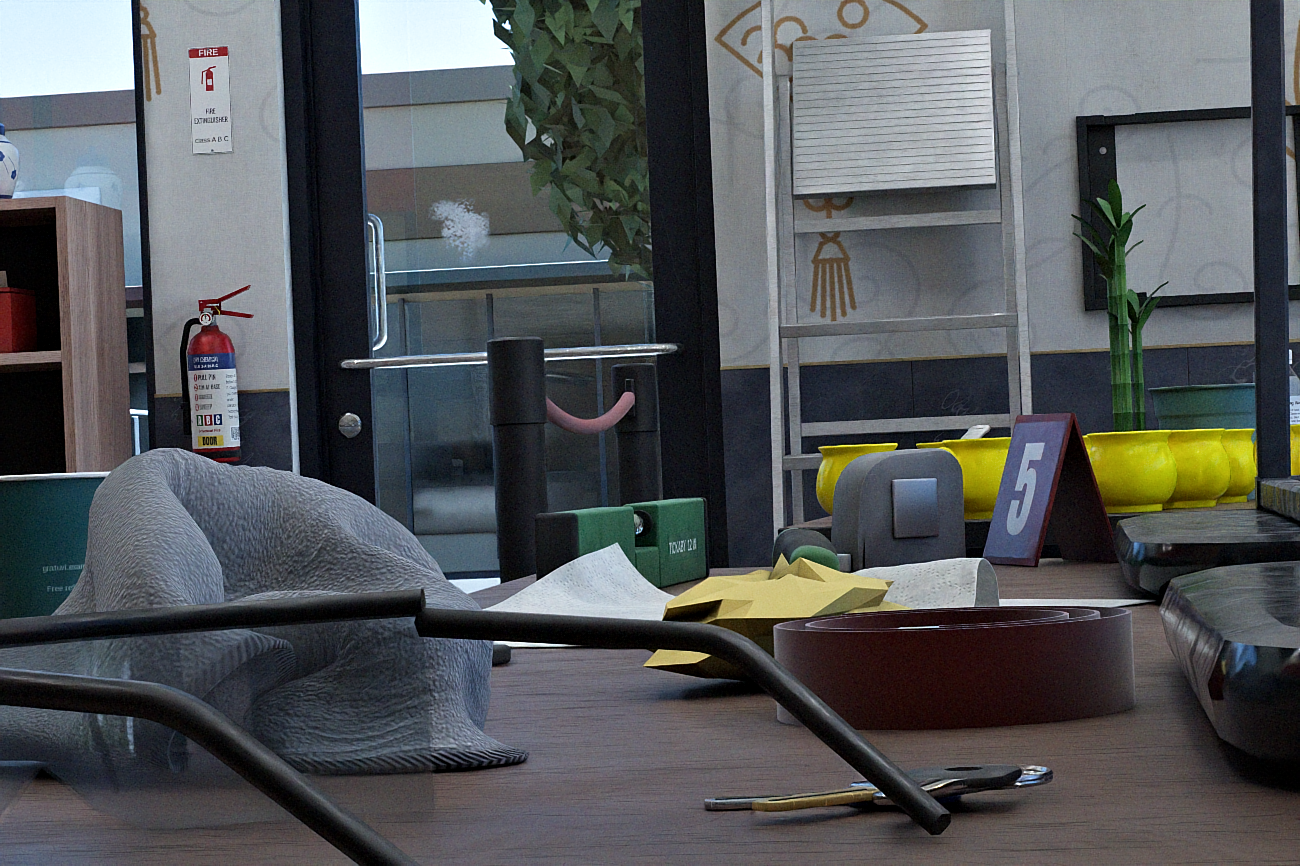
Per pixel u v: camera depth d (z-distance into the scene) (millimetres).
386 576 751
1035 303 6708
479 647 732
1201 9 6663
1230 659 605
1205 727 728
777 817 579
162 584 695
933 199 6740
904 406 6734
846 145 6603
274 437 6929
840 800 574
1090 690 771
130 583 701
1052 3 6707
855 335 6762
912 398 6732
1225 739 610
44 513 1828
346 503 781
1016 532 1826
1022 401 6356
